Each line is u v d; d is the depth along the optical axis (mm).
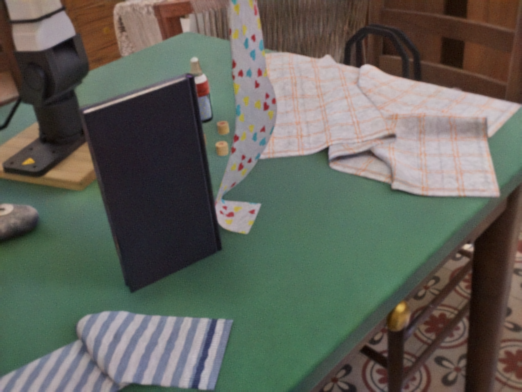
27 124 1032
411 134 855
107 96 1096
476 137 827
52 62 814
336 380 1468
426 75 1362
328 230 700
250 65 681
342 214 722
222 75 1120
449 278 1719
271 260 666
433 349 1287
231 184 740
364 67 1041
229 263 669
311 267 649
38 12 793
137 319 604
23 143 933
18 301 654
